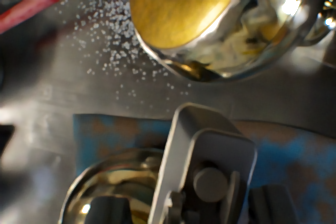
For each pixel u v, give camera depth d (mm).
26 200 398
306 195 321
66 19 370
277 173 326
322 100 313
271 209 123
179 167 133
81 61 369
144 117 356
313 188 319
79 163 376
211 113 151
